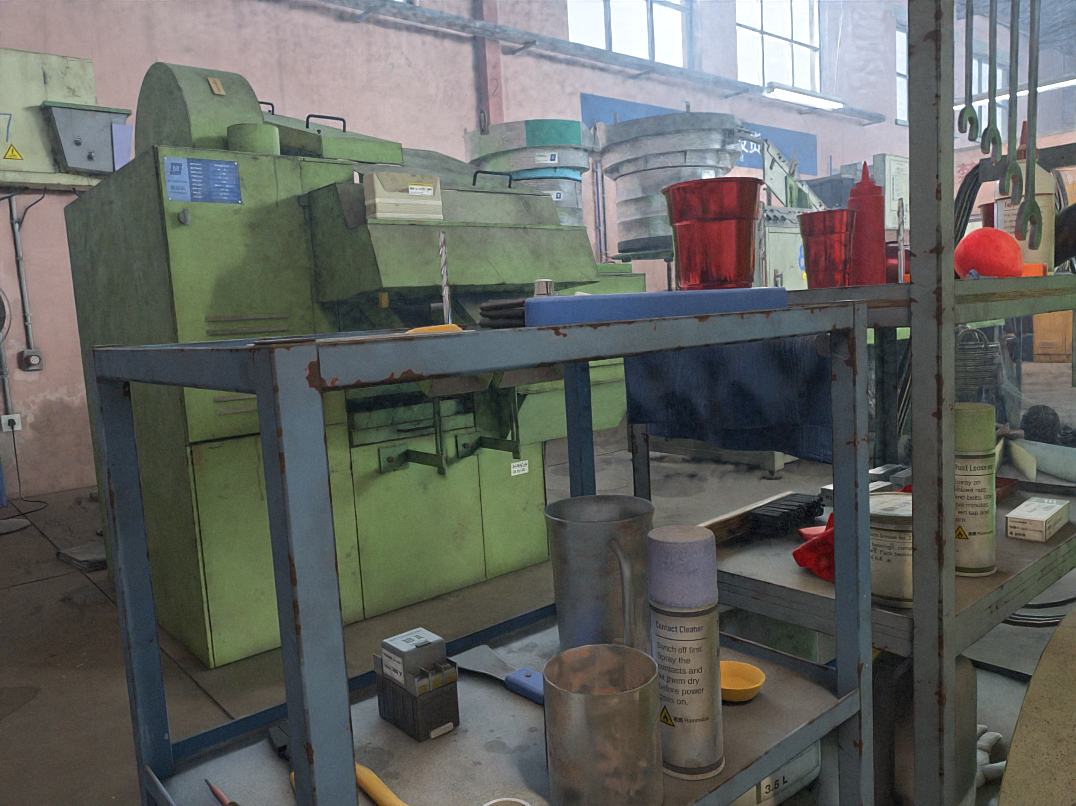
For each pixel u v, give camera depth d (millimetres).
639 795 580
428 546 2429
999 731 1243
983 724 1265
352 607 2273
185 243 1925
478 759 685
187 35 4875
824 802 1094
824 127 9512
